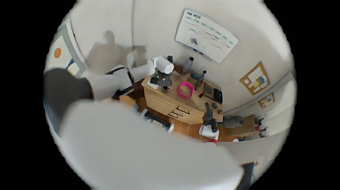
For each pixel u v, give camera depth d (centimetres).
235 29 29.4
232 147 64.8
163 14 43.3
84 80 8.7
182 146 5.6
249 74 49.2
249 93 66.1
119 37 53.8
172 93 65.0
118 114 5.5
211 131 32.6
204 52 61.1
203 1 23.2
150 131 5.9
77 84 5.6
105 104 5.8
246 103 82.1
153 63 39.7
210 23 36.8
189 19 41.0
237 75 60.9
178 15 41.3
